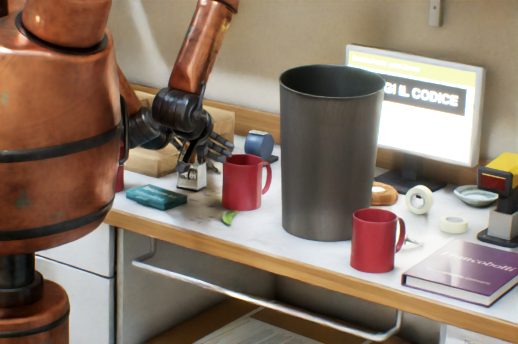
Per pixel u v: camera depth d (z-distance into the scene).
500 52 2.823
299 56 3.123
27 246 2.233
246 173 2.700
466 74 2.759
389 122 2.892
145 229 2.663
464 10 2.850
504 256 2.459
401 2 2.935
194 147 2.417
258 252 2.508
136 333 2.846
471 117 2.774
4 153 2.147
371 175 2.568
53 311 2.379
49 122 2.171
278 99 3.186
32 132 2.158
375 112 2.503
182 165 2.383
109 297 2.780
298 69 2.656
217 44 2.377
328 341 2.883
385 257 2.416
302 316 2.424
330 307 3.183
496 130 2.868
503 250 2.489
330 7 3.044
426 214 2.743
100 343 2.823
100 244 2.759
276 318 2.991
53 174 2.200
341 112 2.448
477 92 2.755
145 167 2.924
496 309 2.283
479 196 2.840
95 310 2.810
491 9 2.813
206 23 2.357
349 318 3.158
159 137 2.767
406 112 2.862
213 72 3.282
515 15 2.784
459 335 2.300
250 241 2.559
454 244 2.511
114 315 2.826
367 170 2.543
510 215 2.576
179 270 2.928
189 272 2.960
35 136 2.163
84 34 2.170
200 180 2.835
